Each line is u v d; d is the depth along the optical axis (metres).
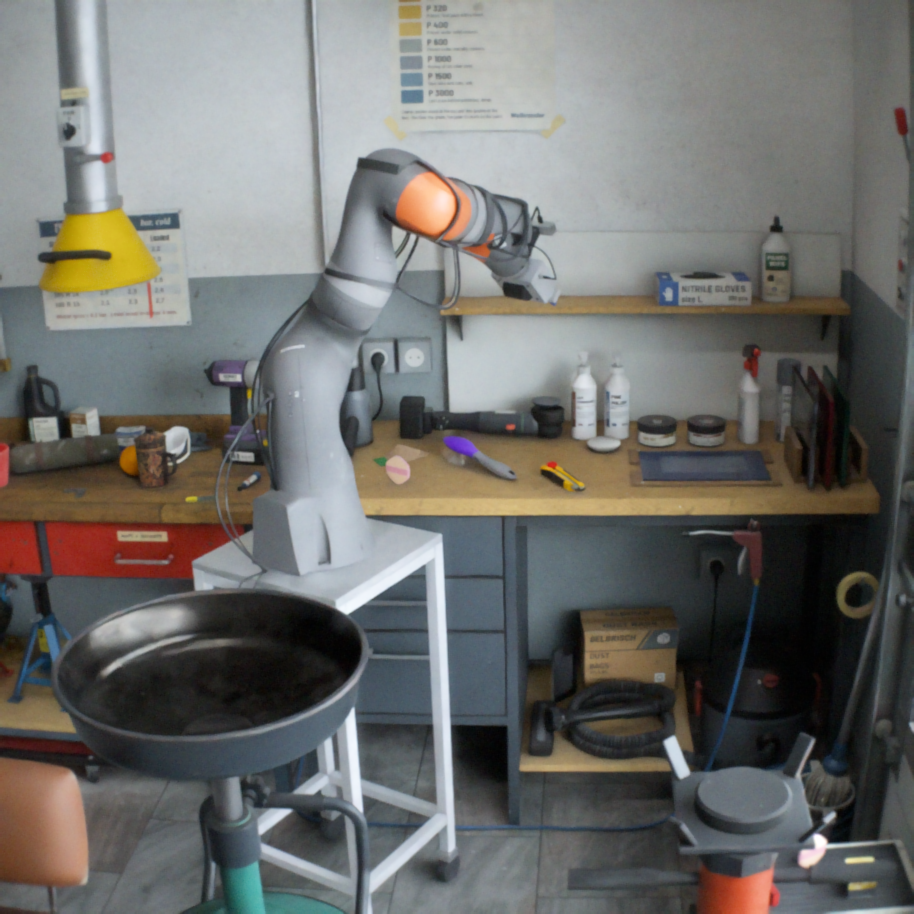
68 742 3.406
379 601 2.943
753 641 3.243
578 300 3.202
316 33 3.101
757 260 3.181
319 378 2.415
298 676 1.728
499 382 3.357
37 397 3.425
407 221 2.336
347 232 2.387
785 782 1.468
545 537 3.518
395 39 3.111
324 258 3.291
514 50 3.091
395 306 3.348
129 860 3.043
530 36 3.075
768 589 3.504
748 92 3.071
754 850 1.353
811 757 3.377
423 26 3.092
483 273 3.266
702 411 3.326
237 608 1.797
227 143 3.247
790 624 3.533
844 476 2.792
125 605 3.725
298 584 2.462
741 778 1.447
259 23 3.134
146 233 3.340
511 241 2.702
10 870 1.253
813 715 3.589
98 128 2.769
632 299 3.196
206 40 3.160
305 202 3.280
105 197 2.826
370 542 2.597
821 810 2.708
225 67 3.180
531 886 2.923
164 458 3.114
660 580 3.527
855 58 2.983
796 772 1.474
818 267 3.169
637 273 3.225
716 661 3.236
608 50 3.075
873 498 2.763
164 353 3.453
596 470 3.001
